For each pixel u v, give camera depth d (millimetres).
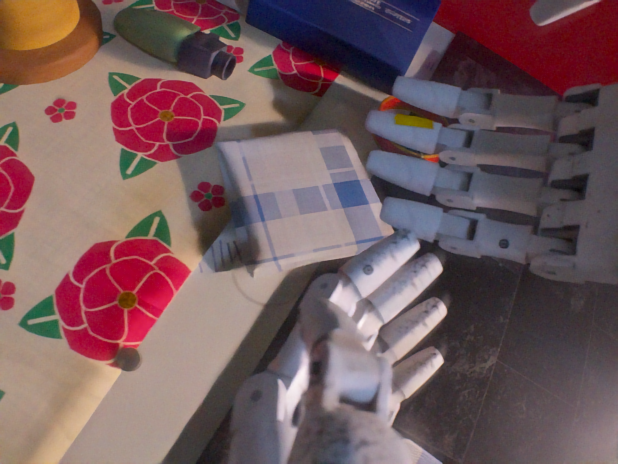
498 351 272
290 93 338
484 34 448
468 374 260
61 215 249
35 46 280
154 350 229
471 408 250
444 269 292
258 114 320
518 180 165
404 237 159
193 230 265
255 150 294
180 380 225
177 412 217
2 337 210
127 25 303
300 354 139
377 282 158
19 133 268
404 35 367
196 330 239
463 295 286
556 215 150
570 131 159
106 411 209
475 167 175
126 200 264
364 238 281
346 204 290
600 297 315
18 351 209
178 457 207
